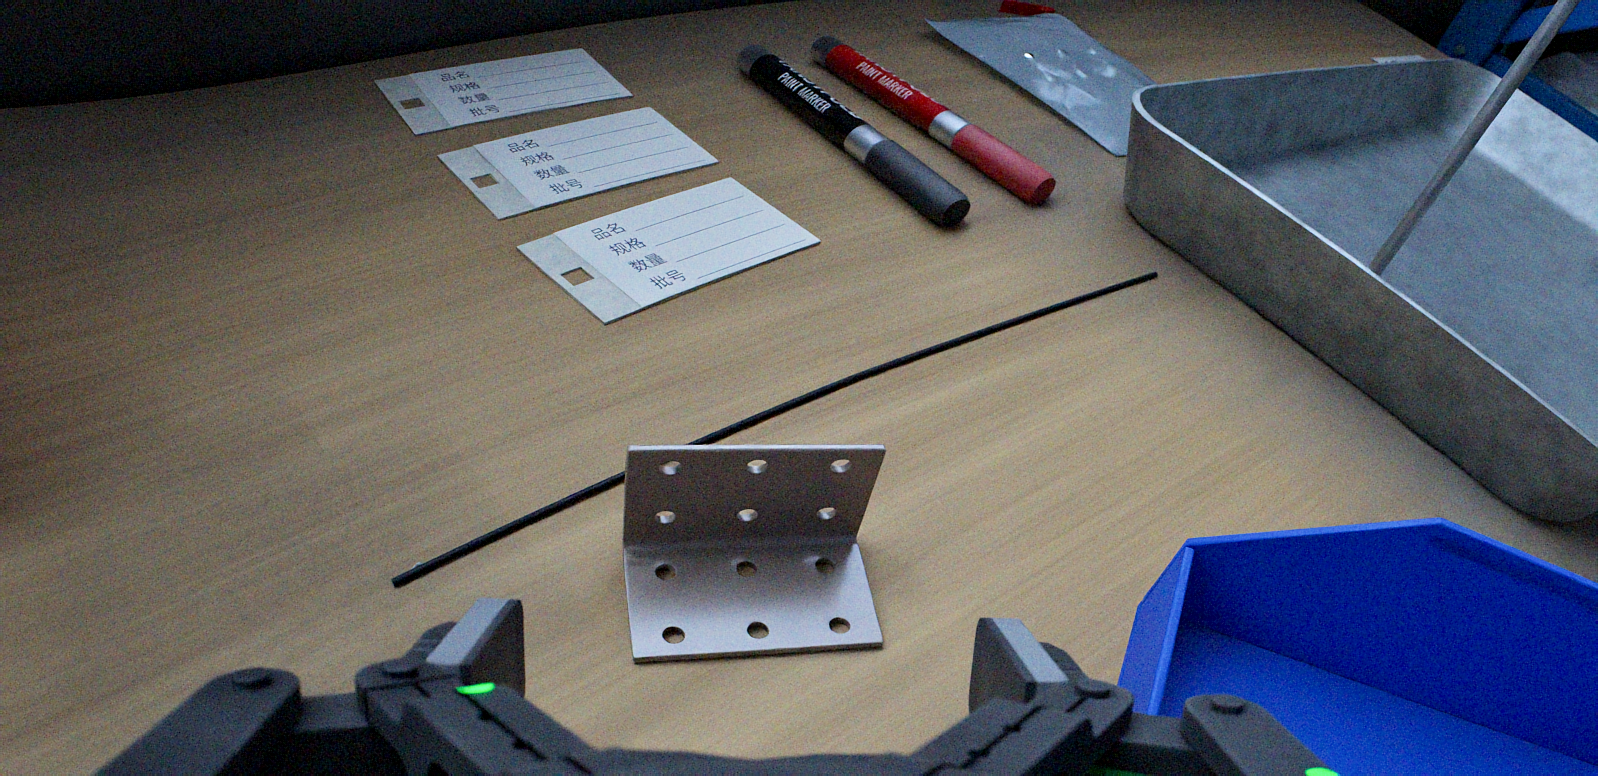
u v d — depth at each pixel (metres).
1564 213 0.676
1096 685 0.154
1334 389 0.418
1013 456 0.328
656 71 0.406
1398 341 0.393
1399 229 0.368
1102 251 0.426
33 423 0.206
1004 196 0.428
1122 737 0.151
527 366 0.280
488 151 0.332
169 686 0.185
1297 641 0.301
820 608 0.263
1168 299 0.419
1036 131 0.478
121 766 0.086
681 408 0.292
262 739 0.101
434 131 0.330
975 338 0.359
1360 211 0.541
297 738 0.111
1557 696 0.302
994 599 0.289
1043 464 0.330
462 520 0.241
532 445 0.264
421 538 0.233
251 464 0.225
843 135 0.401
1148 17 0.648
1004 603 0.289
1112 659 0.290
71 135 0.267
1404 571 0.273
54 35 0.274
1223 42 0.664
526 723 0.105
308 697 0.120
